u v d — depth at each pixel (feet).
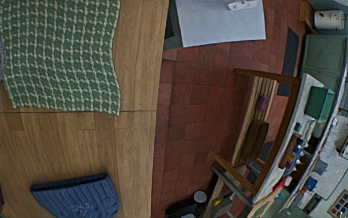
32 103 0.658
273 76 3.505
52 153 0.807
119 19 0.734
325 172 6.315
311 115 2.830
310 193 7.008
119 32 0.763
